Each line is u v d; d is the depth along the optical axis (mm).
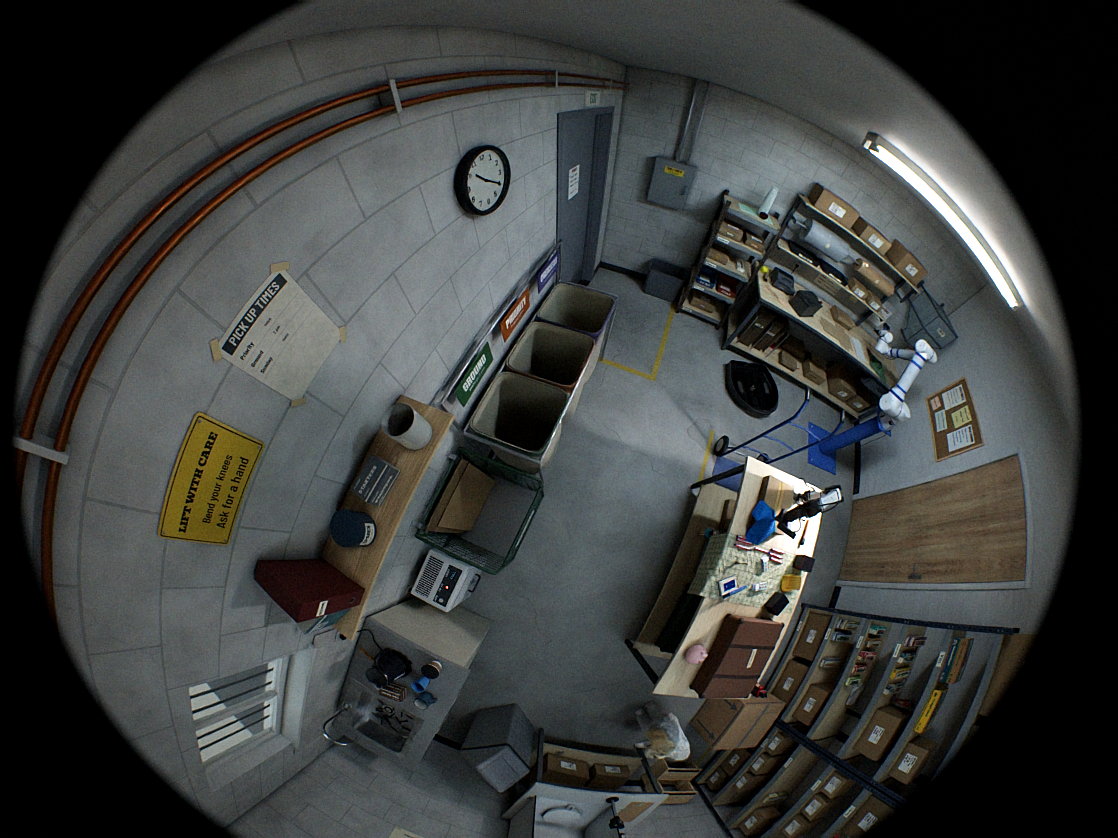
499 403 1831
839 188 858
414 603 1648
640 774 1263
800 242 1577
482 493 2069
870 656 786
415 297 800
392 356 837
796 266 1811
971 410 669
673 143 1311
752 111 698
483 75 306
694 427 2434
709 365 2647
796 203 1232
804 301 1678
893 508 1476
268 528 531
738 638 1003
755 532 1284
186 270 160
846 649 1171
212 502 346
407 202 535
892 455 1673
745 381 2503
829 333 1770
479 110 445
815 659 1233
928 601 653
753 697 1279
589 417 2471
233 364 341
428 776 908
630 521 2190
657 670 1749
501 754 990
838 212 948
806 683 1129
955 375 853
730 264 2074
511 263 1252
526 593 2018
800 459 2312
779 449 2352
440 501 1579
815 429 2403
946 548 695
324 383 615
